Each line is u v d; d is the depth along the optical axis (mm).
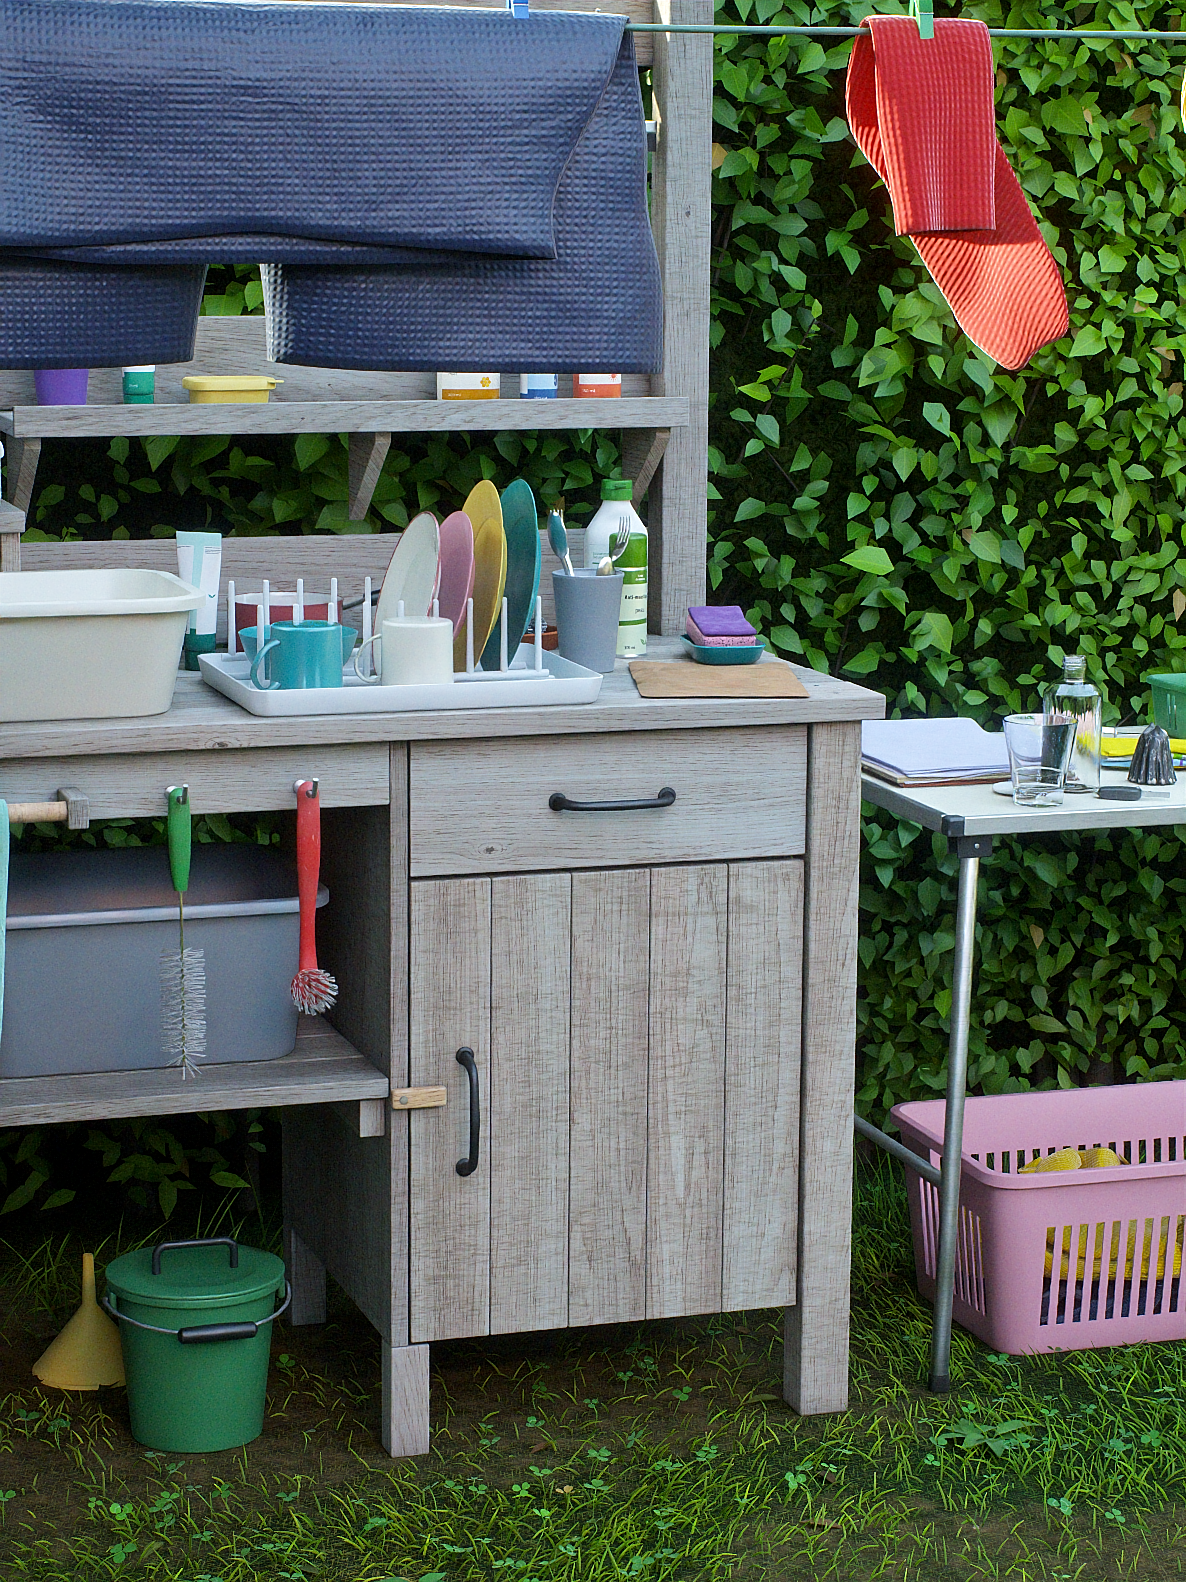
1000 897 5047
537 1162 3996
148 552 4320
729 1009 4038
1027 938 5245
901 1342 4409
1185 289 4931
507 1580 3643
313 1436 4069
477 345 2314
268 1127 5037
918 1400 4203
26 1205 4957
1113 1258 4403
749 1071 4059
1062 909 5119
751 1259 4100
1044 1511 3857
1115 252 4910
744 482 4983
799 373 4856
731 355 4957
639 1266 4057
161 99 2189
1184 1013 5383
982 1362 4338
